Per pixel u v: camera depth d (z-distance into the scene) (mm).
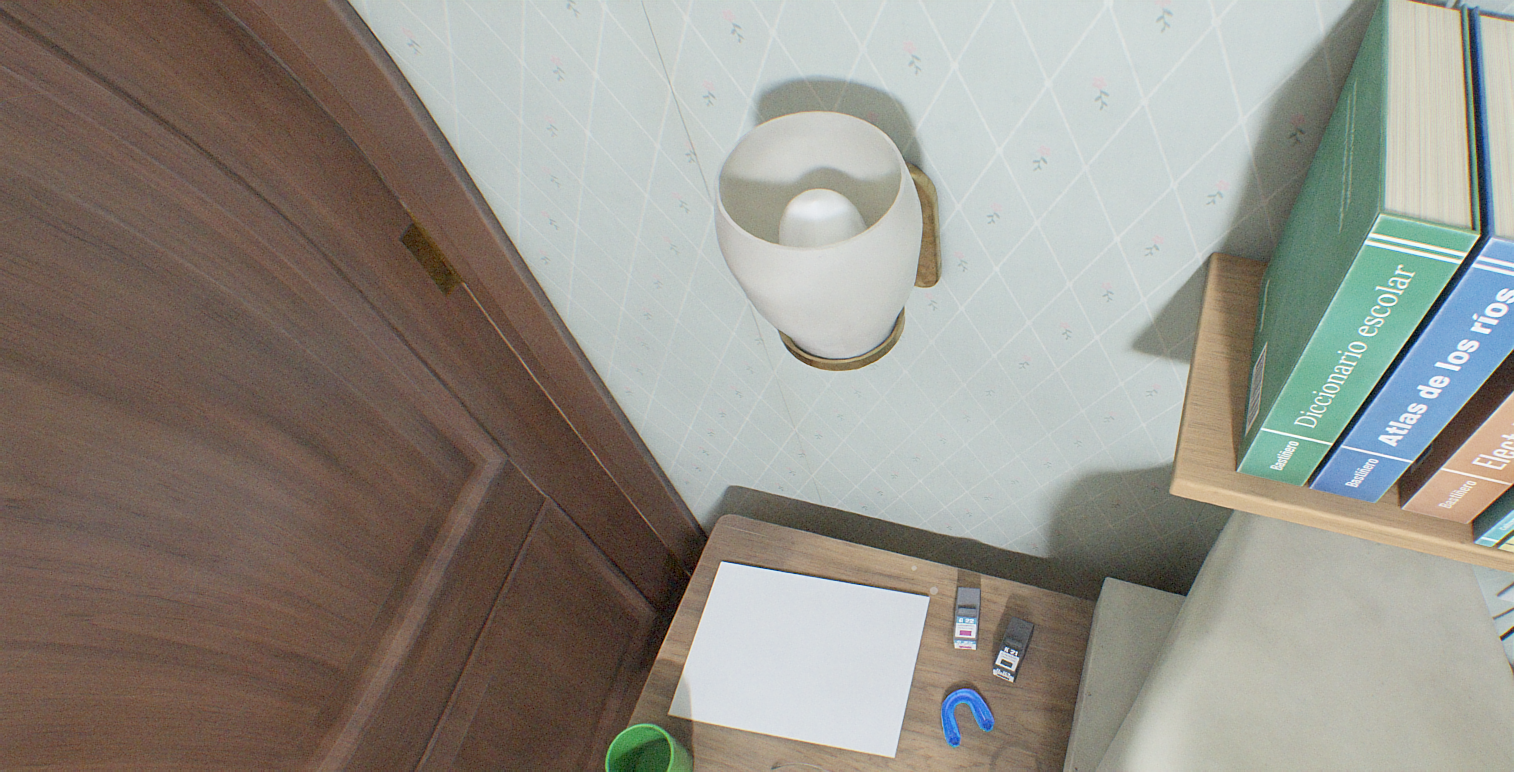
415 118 763
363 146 843
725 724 1117
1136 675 1035
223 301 762
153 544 759
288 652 889
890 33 593
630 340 1046
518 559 1244
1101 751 993
